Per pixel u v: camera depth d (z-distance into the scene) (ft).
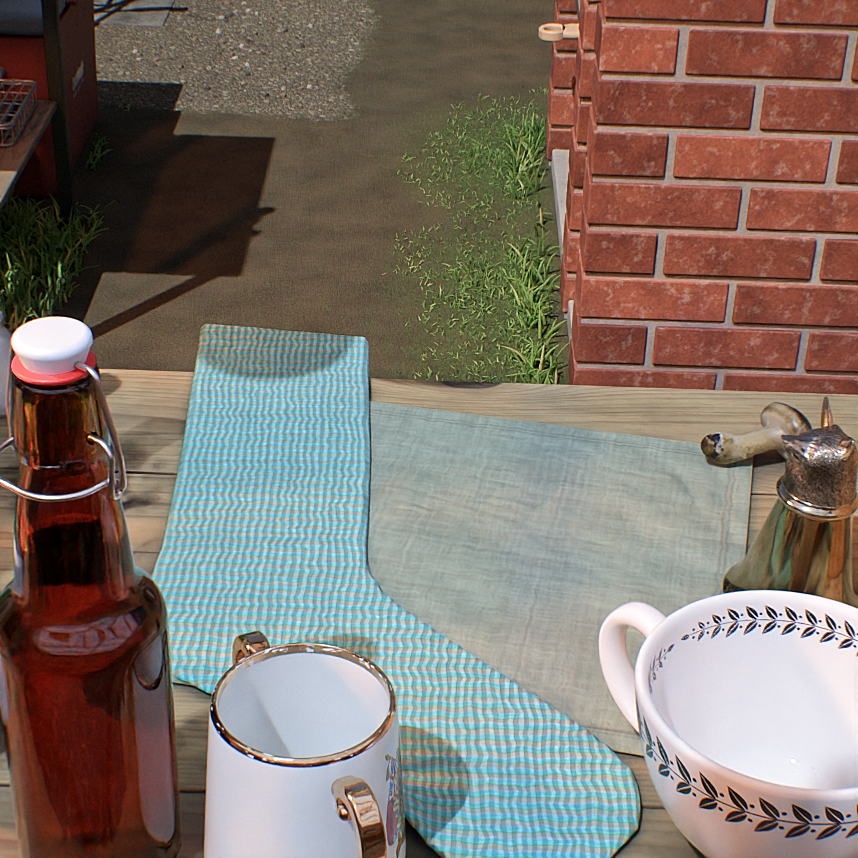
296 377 3.274
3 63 10.067
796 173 7.884
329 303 9.488
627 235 8.054
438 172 11.063
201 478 2.961
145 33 13.149
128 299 9.458
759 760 2.353
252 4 13.810
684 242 8.069
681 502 2.969
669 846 2.291
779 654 2.340
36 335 1.833
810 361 8.389
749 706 2.357
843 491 2.580
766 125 7.763
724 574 2.795
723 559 2.830
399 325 9.296
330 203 10.609
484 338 9.200
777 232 8.053
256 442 3.071
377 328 9.260
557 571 2.789
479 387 3.301
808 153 7.832
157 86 12.209
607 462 3.071
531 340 9.148
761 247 8.076
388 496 2.958
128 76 12.360
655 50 7.589
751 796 2.010
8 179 8.856
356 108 11.964
